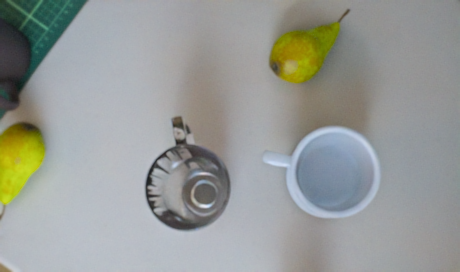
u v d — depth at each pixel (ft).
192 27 2.153
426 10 2.101
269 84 2.105
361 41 2.102
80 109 2.142
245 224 2.046
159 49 2.151
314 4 2.133
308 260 2.014
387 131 2.054
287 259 2.020
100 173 2.105
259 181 2.062
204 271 2.034
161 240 2.059
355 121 2.066
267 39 2.127
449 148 2.030
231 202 2.059
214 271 2.032
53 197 2.106
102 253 2.067
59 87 2.159
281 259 2.021
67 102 2.149
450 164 2.023
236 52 2.129
